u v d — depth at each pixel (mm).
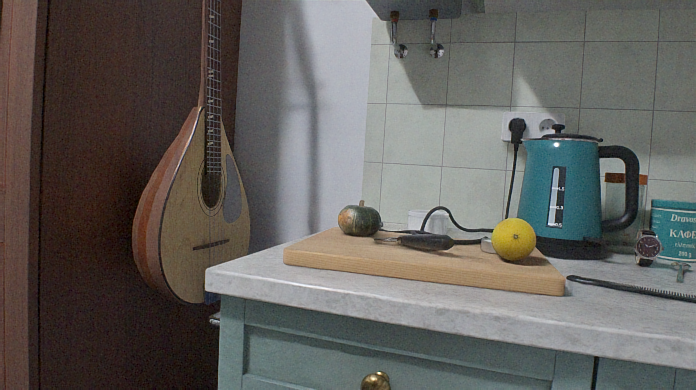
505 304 470
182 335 1076
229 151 949
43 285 719
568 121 982
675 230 784
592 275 635
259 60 1220
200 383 1157
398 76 1099
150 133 930
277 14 1200
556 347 423
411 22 1085
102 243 831
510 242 560
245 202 1013
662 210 802
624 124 947
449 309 454
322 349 529
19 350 707
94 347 826
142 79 897
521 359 452
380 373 496
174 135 1001
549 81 992
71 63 740
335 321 515
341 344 521
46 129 706
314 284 505
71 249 767
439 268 541
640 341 400
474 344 467
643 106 934
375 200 1125
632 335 402
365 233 724
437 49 1038
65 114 737
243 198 1005
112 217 850
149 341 967
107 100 818
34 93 684
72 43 738
